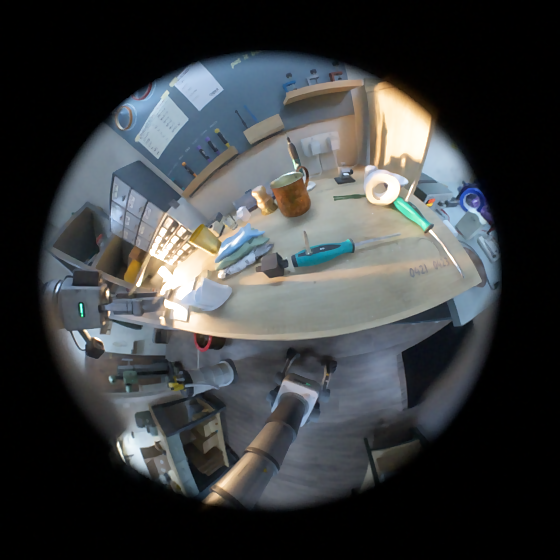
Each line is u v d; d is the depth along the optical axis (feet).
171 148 0.521
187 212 1.312
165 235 1.381
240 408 2.677
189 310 1.125
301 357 2.774
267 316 0.653
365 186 0.482
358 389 1.655
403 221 0.405
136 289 1.401
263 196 0.914
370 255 0.485
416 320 0.703
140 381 3.642
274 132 0.588
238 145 0.726
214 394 3.343
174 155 0.614
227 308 0.832
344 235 0.605
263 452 0.373
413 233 0.353
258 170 1.085
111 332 3.179
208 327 0.860
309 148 0.728
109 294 0.234
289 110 0.373
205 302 0.763
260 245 0.884
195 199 1.326
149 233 1.173
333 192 0.792
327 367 1.989
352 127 0.406
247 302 0.762
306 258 0.576
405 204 0.350
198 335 4.274
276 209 1.057
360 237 0.546
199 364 4.395
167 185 0.939
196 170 0.895
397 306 0.335
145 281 3.095
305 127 0.550
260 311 0.688
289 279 0.680
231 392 3.119
